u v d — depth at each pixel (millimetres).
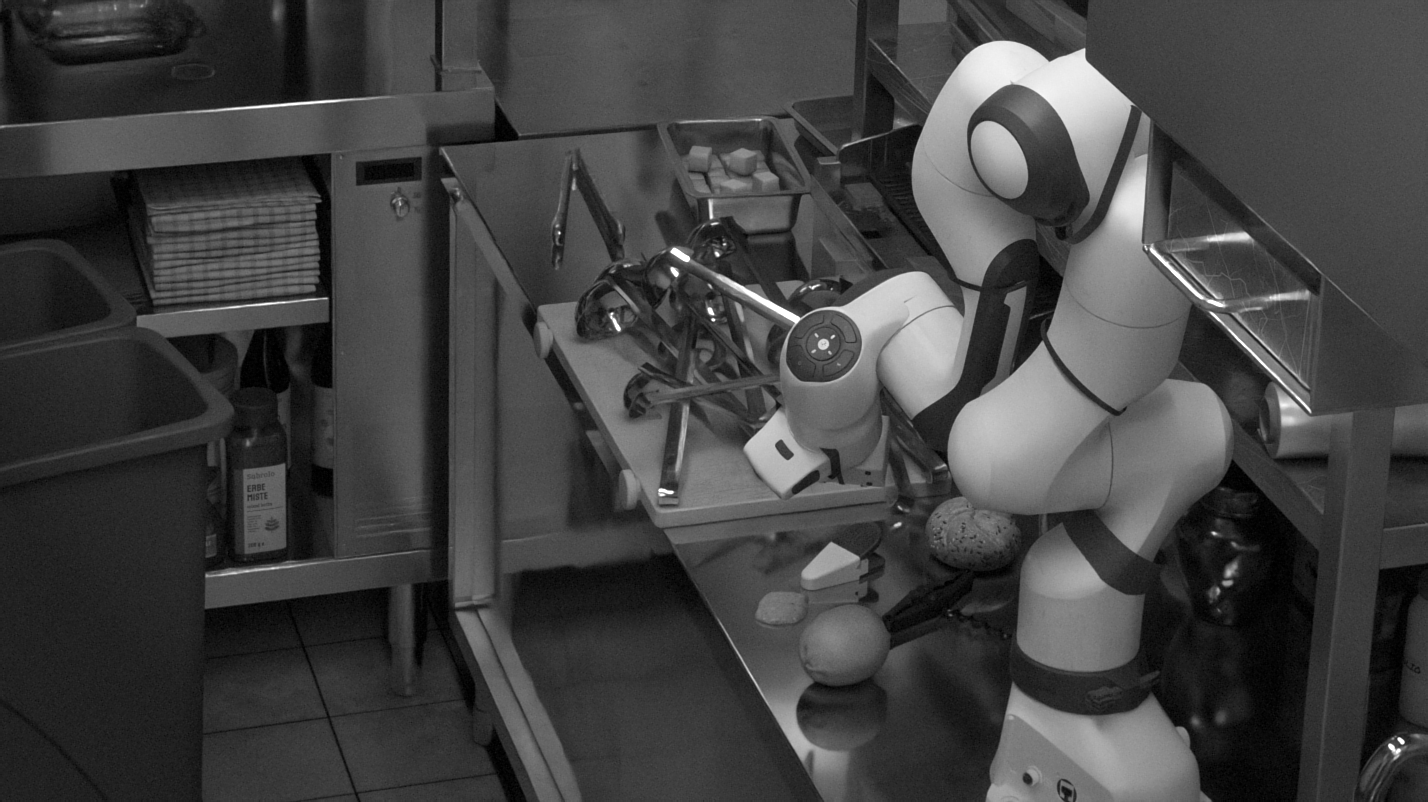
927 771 3196
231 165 4757
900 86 4030
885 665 3371
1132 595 3092
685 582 3539
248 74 4635
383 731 4845
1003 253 3055
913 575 3542
